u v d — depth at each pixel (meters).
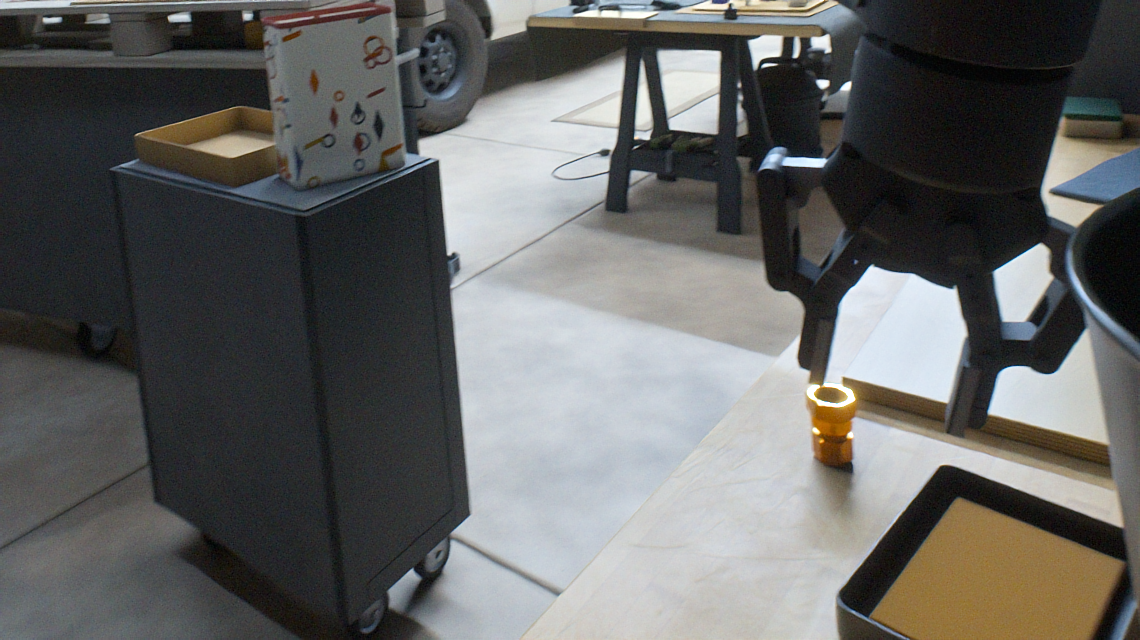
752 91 3.588
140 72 2.476
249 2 2.192
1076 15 0.325
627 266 3.190
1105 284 0.229
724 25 3.213
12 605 1.850
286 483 1.615
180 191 1.691
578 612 0.503
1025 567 0.492
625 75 3.735
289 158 1.600
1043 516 0.529
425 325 1.698
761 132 3.631
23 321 3.160
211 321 1.690
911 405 0.653
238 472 1.708
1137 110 1.292
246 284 1.602
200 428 1.770
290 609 1.779
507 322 2.860
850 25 3.162
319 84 1.590
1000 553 0.503
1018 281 0.803
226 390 1.692
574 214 3.721
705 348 2.607
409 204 1.661
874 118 0.365
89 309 2.696
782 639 0.474
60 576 1.921
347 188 1.579
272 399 1.604
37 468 2.306
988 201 0.368
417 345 1.682
